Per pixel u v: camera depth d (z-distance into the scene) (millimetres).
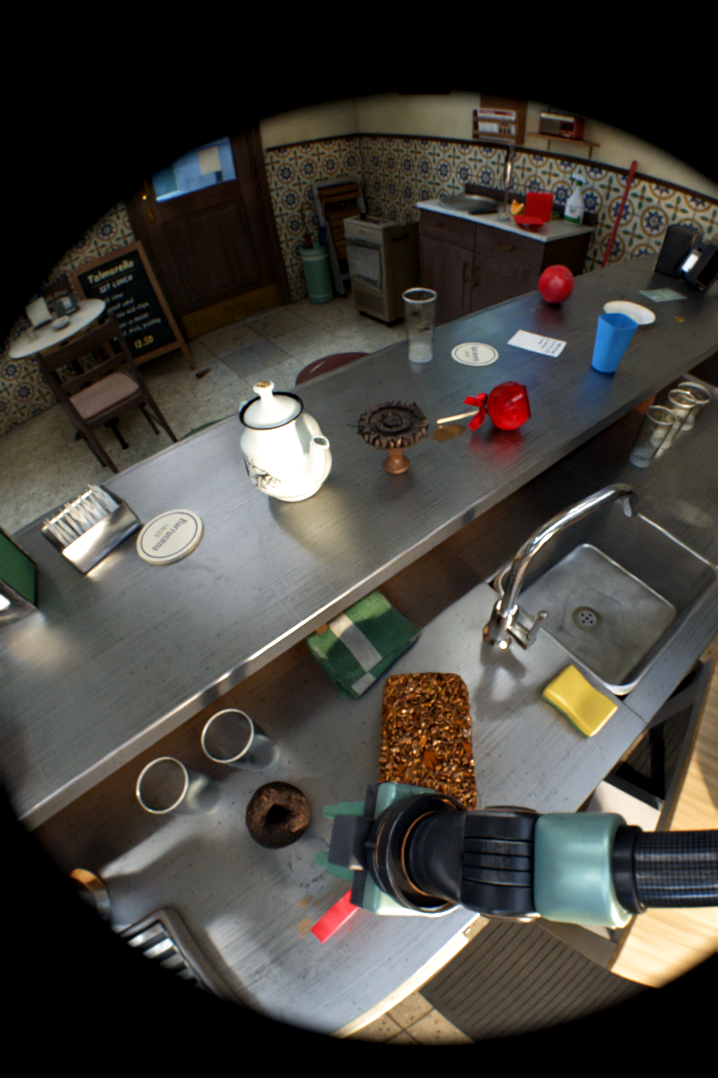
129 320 2454
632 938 412
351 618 648
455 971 1037
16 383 2418
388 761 511
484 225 2172
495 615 600
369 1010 419
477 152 2300
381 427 567
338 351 2943
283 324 3232
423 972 448
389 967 427
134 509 598
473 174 2429
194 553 549
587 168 1921
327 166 2875
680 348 875
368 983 416
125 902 448
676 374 836
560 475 888
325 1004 398
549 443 673
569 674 602
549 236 1956
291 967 423
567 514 469
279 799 499
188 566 537
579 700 583
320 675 637
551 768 558
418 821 276
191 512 585
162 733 436
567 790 541
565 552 938
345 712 605
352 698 617
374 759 568
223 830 511
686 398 1068
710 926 408
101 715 422
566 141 1774
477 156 2320
